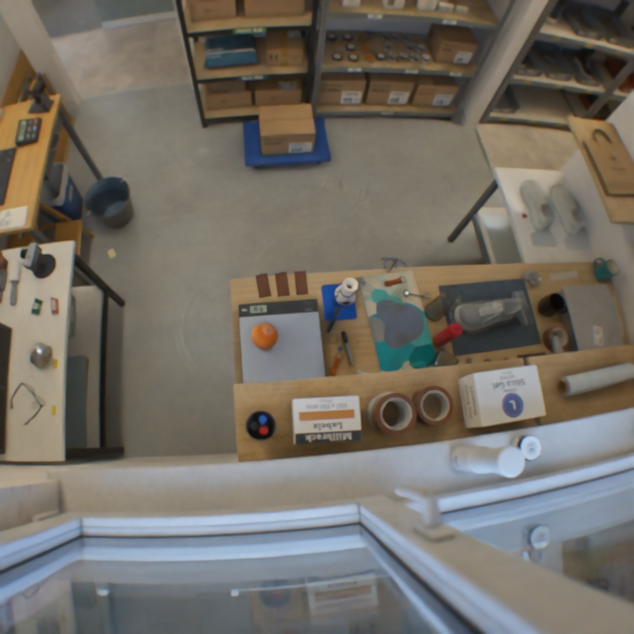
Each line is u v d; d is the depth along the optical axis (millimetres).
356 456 815
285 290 1583
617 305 1589
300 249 2622
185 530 680
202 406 2345
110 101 2994
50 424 1525
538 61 2457
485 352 1524
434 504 423
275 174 2782
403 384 1087
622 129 1458
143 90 3023
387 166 2817
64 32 3298
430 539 398
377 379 1090
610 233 1658
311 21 2070
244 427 1052
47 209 2238
